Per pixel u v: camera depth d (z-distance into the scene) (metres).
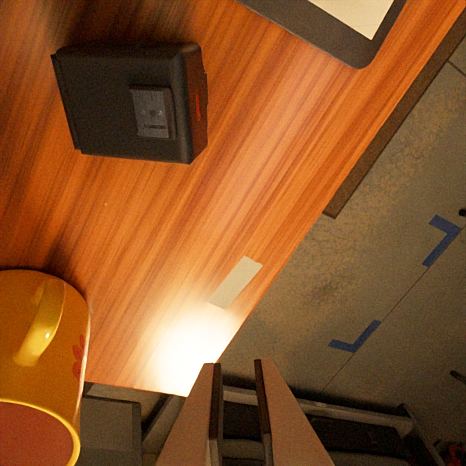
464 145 1.411
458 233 1.634
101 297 0.285
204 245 0.283
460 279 1.790
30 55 0.199
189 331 0.323
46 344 0.186
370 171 1.374
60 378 0.210
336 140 0.265
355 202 1.428
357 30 0.226
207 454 0.083
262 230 0.288
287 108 0.245
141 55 0.172
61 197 0.241
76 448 0.208
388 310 1.783
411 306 1.807
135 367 0.329
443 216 1.565
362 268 1.608
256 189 0.269
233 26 0.214
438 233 1.607
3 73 0.201
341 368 1.925
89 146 0.203
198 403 0.098
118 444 1.503
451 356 2.100
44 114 0.215
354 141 0.268
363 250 1.558
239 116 0.241
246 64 0.226
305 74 0.237
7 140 0.217
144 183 0.248
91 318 0.293
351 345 1.849
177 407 1.596
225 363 1.709
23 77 0.204
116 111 0.189
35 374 0.199
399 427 2.116
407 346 1.960
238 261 0.297
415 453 2.272
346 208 1.432
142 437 1.677
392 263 1.634
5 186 0.229
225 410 1.598
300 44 0.227
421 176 1.437
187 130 0.187
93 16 0.197
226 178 0.260
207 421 0.091
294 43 0.226
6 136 0.216
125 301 0.292
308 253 1.499
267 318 1.627
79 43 0.190
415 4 0.231
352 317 1.749
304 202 0.284
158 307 0.302
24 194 0.234
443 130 1.358
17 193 0.233
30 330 0.181
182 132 0.186
